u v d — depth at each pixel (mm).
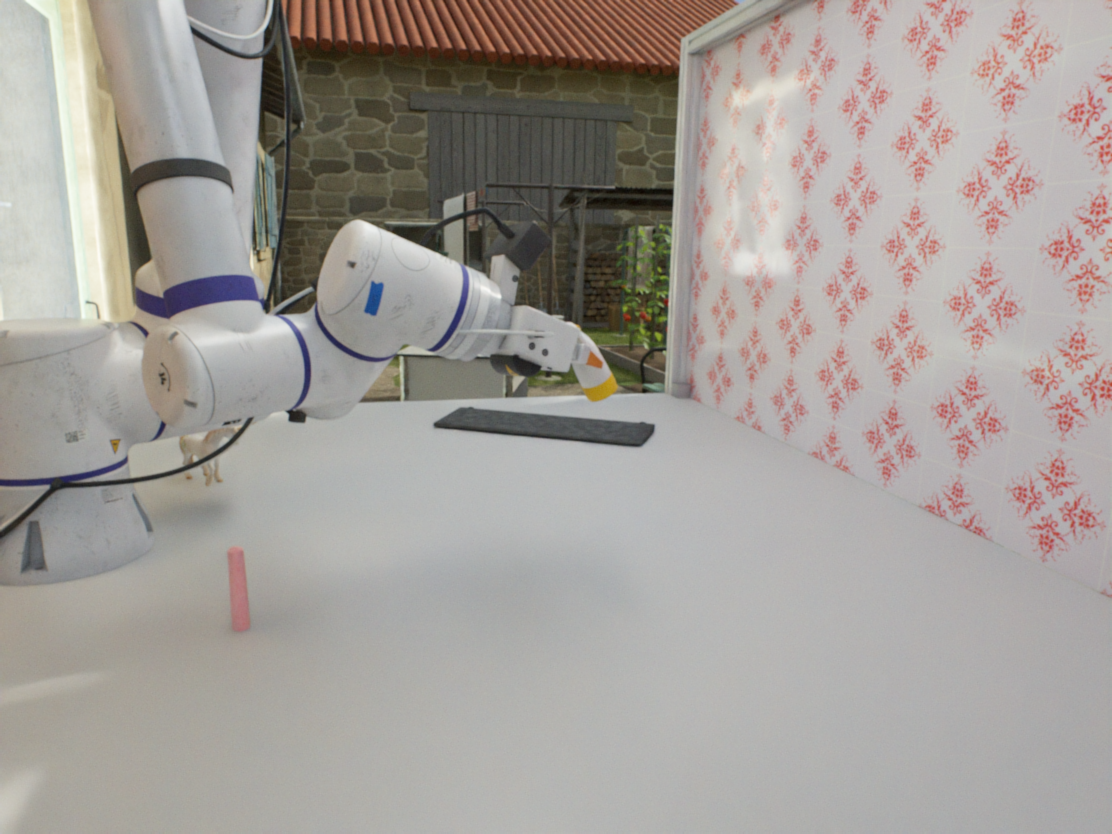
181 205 743
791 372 1548
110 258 2892
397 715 659
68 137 2612
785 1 1464
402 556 989
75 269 2647
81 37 2656
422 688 699
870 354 1308
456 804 556
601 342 10041
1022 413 1013
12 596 864
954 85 1106
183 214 743
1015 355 1020
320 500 1195
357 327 794
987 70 1048
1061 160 944
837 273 1389
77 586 891
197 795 562
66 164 2593
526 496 1227
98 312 2730
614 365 8312
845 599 887
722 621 831
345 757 605
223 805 552
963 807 561
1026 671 742
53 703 669
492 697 687
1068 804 565
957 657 765
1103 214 894
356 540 1039
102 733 630
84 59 2679
